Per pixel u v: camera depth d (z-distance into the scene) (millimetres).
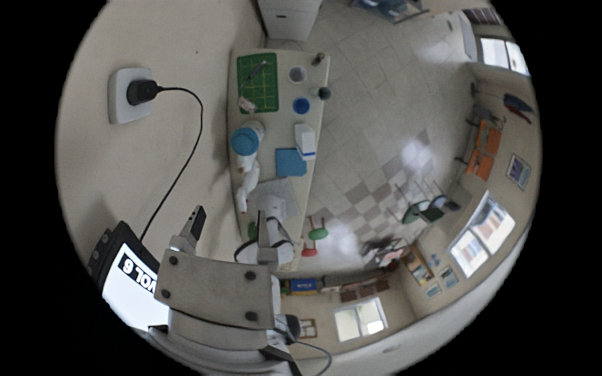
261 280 63
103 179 82
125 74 87
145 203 182
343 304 2415
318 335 1560
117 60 72
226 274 61
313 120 686
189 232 90
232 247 748
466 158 1833
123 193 125
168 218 252
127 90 102
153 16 97
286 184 791
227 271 63
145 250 104
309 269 2733
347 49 1205
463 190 1757
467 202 1579
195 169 407
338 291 2825
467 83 1301
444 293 1074
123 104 101
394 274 3076
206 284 51
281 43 1156
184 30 210
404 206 2146
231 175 767
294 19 717
